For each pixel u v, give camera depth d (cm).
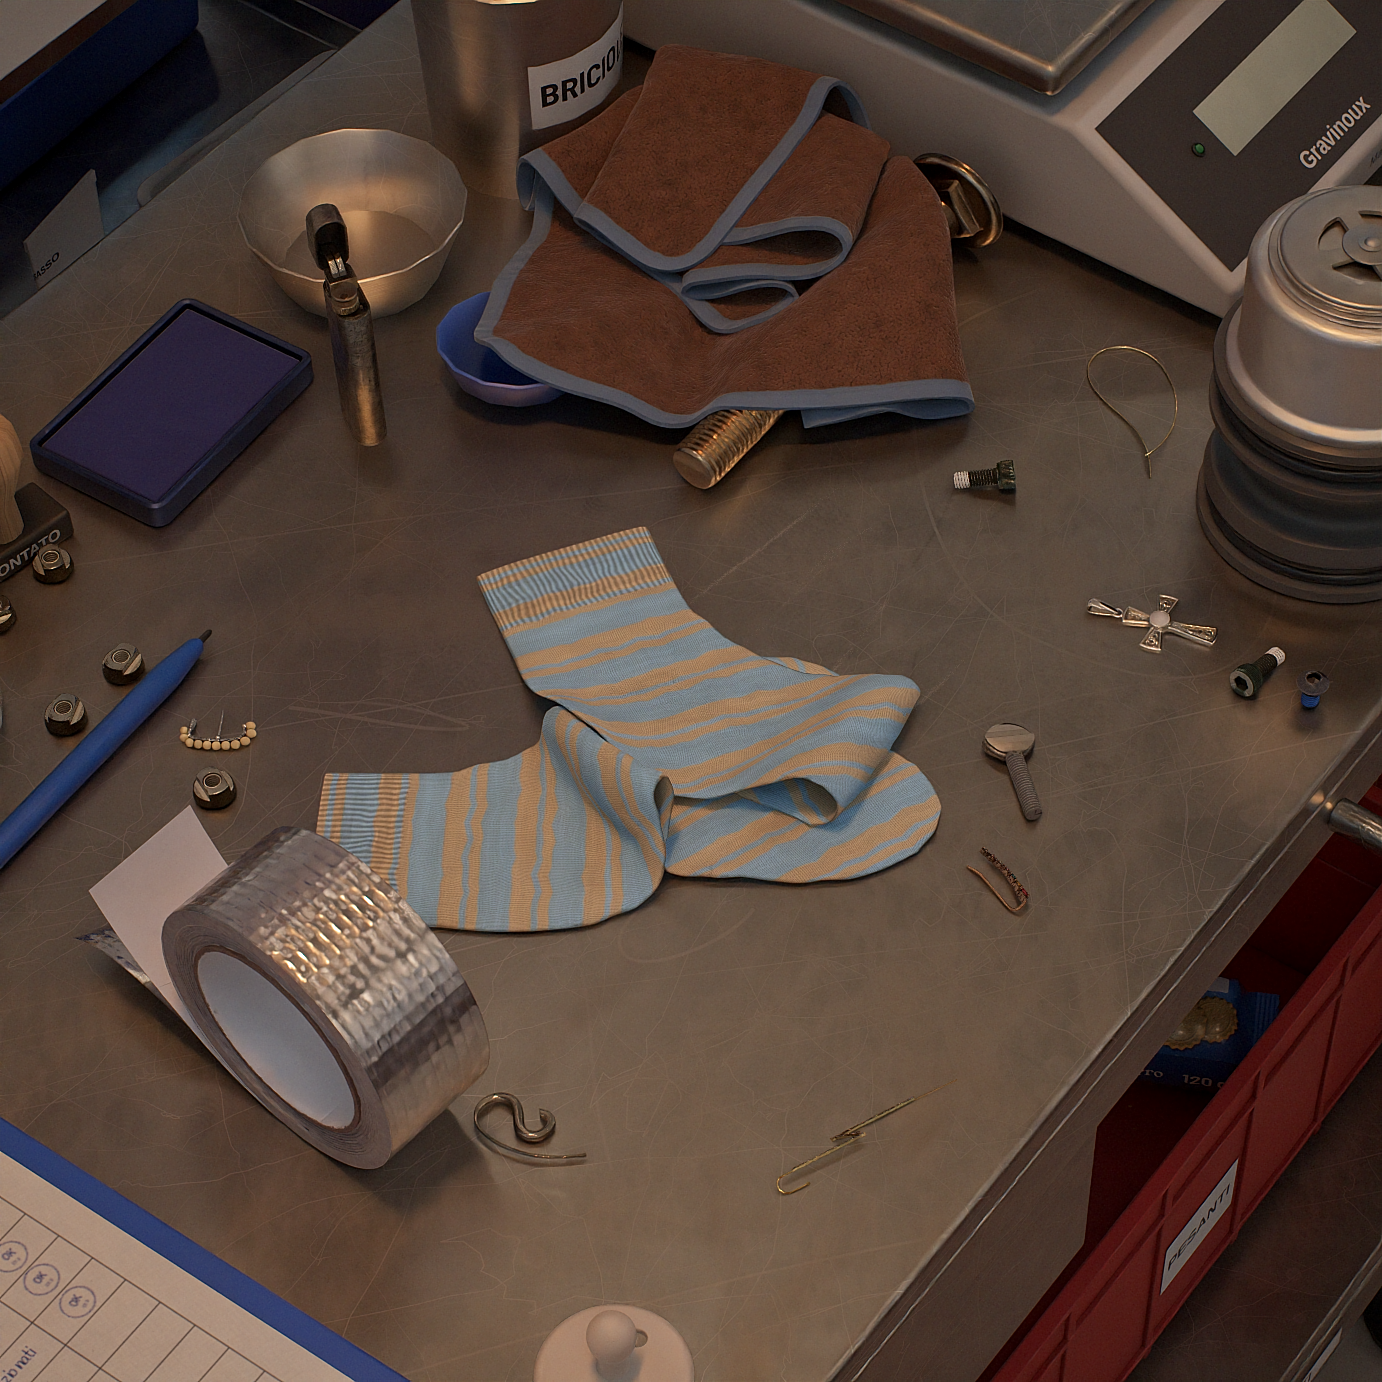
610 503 119.7
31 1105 104.4
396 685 114.7
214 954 100.9
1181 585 116.5
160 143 188.9
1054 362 123.5
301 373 122.9
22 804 110.7
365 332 117.8
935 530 118.4
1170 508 118.8
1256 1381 164.1
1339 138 126.2
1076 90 122.9
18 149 185.7
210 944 99.1
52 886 109.7
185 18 193.0
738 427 119.5
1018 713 113.1
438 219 127.9
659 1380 94.3
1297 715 112.7
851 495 119.6
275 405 122.3
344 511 119.9
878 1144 102.6
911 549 117.9
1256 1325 166.1
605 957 107.3
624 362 121.7
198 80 192.2
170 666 114.3
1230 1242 167.4
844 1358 98.1
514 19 123.0
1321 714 112.7
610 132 127.4
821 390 119.8
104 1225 101.1
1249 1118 159.2
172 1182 102.5
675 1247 100.6
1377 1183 170.9
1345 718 112.5
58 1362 98.2
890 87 126.4
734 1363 98.1
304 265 127.7
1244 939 112.1
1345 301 107.8
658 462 120.9
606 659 114.8
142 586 117.9
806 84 126.5
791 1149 102.6
